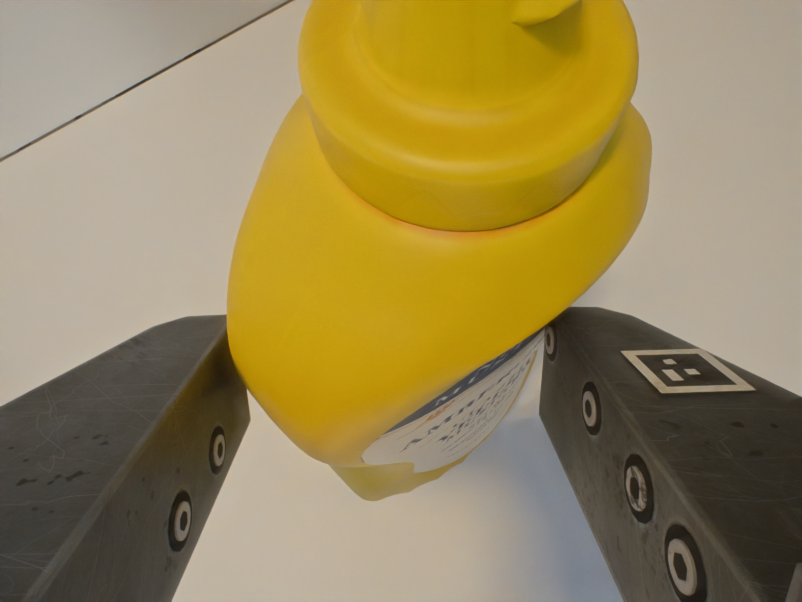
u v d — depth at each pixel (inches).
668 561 2.41
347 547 9.85
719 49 11.67
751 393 3.08
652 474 2.59
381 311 2.98
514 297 2.89
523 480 9.90
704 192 10.93
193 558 10.00
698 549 2.20
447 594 9.54
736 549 2.03
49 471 2.57
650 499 2.60
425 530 9.82
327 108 2.41
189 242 11.52
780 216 10.70
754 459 2.53
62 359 11.11
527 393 10.26
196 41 12.43
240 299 3.52
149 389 3.28
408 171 2.31
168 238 11.58
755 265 10.51
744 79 11.46
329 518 9.99
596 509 3.36
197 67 12.56
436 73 2.21
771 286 10.39
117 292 11.38
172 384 3.33
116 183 12.00
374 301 2.97
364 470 6.21
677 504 2.36
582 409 3.55
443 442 5.81
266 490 10.19
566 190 2.61
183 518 3.18
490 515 9.80
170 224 11.66
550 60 2.25
